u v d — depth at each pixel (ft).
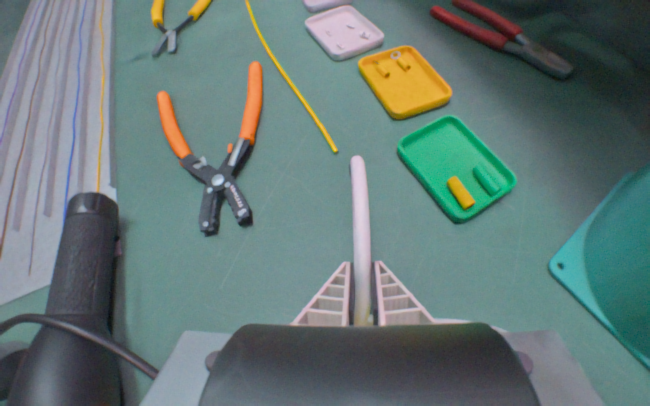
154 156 1.004
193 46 1.306
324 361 0.165
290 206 0.855
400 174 0.868
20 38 1.595
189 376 0.235
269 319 0.709
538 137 0.880
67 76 1.322
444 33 1.171
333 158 0.919
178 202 0.901
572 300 0.646
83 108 1.148
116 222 0.837
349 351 0.171
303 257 0.778
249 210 0.852
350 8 1.260
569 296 0.651
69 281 0.644
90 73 1.305
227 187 0.851
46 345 0.543
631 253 0.524
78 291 0.639
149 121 1.094
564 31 1.122
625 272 0.536
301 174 0.903
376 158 0.903
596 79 0.977
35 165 1.049
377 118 0.979
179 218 0.873
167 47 1.332
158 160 0.993
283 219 0.837
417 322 0.372
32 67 1.419
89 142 1.071
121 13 1.585
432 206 0.809
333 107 1.022
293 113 1.027
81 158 1.016
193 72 1.208
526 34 1.130
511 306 0.660
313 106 1.034
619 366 0.565
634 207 0.541
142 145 1.037
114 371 0.601
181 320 0.725
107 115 1.089
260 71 1.106
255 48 1.239
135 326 0.726
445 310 0.676
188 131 1.042
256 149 0.968
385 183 0.859
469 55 1.092
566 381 0.199
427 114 0.967
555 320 0.630
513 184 0.770
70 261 0.671
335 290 0.434
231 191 0.843
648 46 0.988
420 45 1.144
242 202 0.822
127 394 0.646
